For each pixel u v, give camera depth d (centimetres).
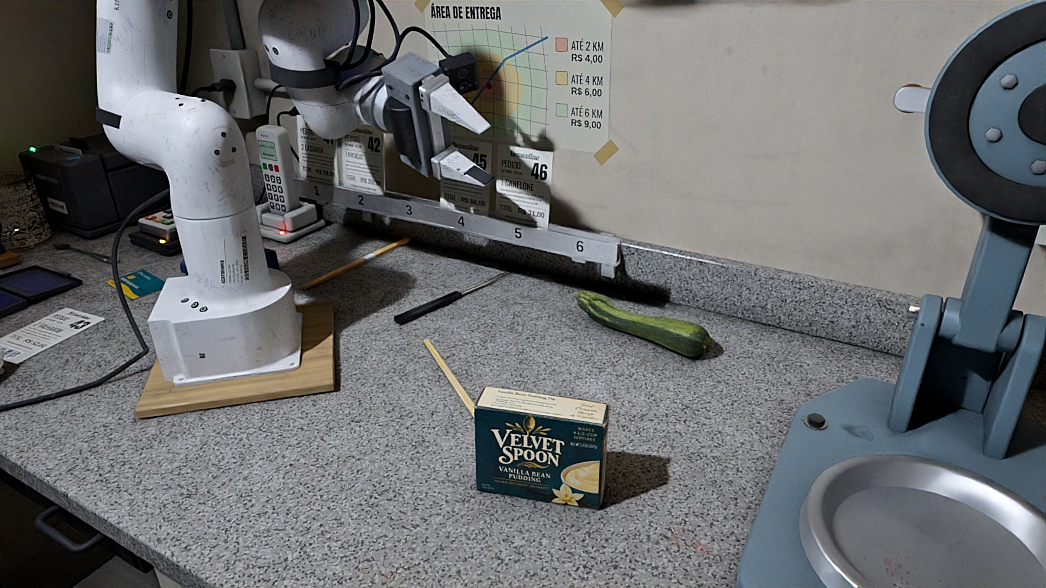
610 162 97.8
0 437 68.7
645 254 90.7
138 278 100.0
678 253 88.6
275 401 73.4
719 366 78.2
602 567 53.7
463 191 90.1
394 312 90.3
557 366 78.6
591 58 92.9
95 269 103.2
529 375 77.1
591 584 52.3
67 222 114.1
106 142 118.1
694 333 77.7
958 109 52.2
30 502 135.7
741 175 89.2
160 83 73.4
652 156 94.3
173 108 66.4
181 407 71.3
